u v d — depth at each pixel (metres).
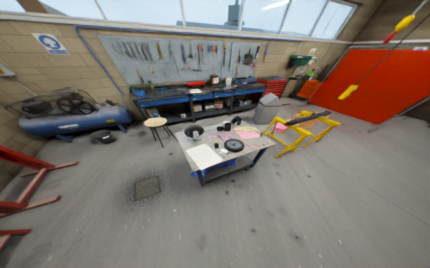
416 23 2.704
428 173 1.708
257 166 1.762
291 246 1.044
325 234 1.116
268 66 3.088
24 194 1.291
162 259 0.966
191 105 2.390
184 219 1.197
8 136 1.660
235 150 1.033
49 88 1.811
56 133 1.922
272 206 1.310
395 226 1.177
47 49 1.526
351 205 1.332
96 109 1.887
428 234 1.129
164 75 2.277
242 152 1.065
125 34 1.692
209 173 1.437
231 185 1.507
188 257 0.978
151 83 2.211
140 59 1.954
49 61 1.610
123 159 1.831
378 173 1.694
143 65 2.031
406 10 2.744
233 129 1.369
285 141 2.264
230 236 1.093
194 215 1.227
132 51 1.832
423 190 1.493
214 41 2.169
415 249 1.041
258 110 2.624
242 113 3.246
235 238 1.082
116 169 1.678
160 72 2.211
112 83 2.070
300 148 2.106
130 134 2.368
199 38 2.063
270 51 2.782
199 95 2.273
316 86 3.542
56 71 1.705
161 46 1.932
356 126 2.770
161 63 2.110
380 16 3.049
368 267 0.949
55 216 1.200
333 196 1.413
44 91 1.815
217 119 2.941
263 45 2.605
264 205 1.318
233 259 0.973
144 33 1.757
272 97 2.274
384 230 1.149
